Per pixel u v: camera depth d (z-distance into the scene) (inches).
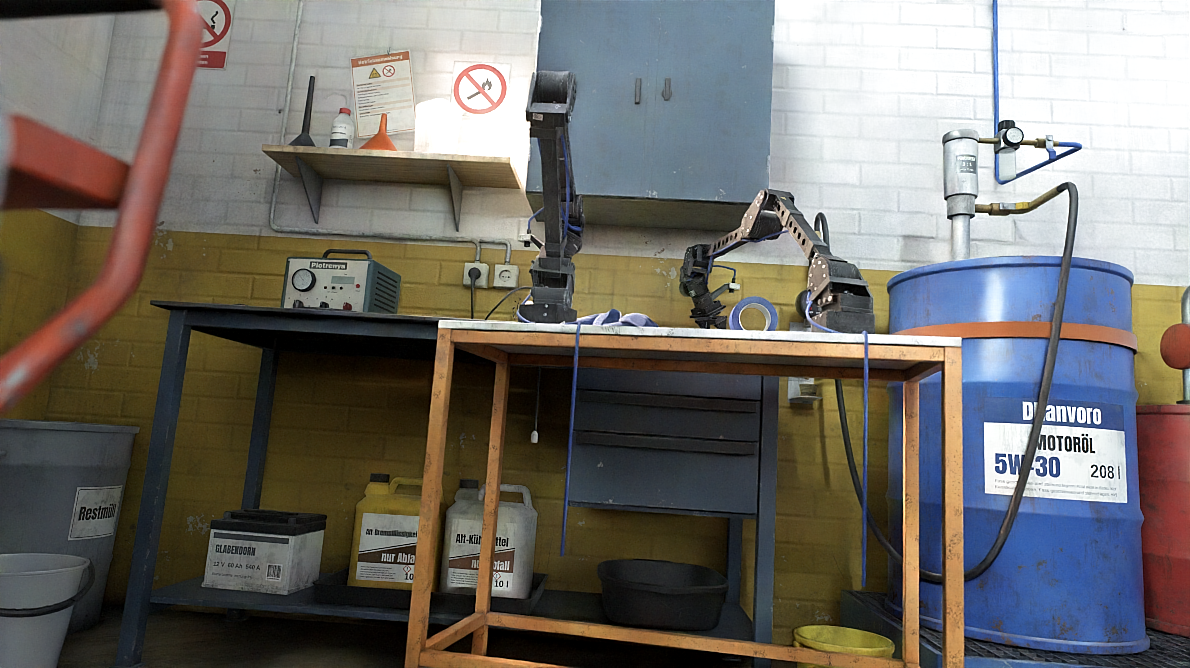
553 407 97.48
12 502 78.96
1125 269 72.65
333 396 98.69
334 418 98.24
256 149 104.36
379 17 106.79
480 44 105.63
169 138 22.40
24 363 18.36
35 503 79.68
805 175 101.09
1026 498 68.01
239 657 77.72
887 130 101.66
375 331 76.16
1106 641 65.91
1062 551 66.78
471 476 96.49
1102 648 65.45
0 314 91.72
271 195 103.26
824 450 95.47
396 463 97.07
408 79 104.67
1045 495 67.65
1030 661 62.01
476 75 104.79
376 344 96.51
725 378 74.14
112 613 91.76
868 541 93.59
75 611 82.31
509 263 99.62
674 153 89.79
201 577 84.65
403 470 96.90
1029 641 65.93
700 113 90.45
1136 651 66.81
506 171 95.77
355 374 99.04
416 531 80.22
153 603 75.03
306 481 97.12
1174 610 77.10
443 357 58.50
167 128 22.37
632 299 99.31
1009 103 101.65
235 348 100.13
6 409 17.94
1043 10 103.51
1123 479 69.09
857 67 103.18
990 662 61.99
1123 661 63.91
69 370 100.45
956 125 101.43
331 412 98.38
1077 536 66.95
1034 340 69.94
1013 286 71.24
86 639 80.59
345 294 86.47
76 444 82.13
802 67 103.46
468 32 105.97
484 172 96.66
